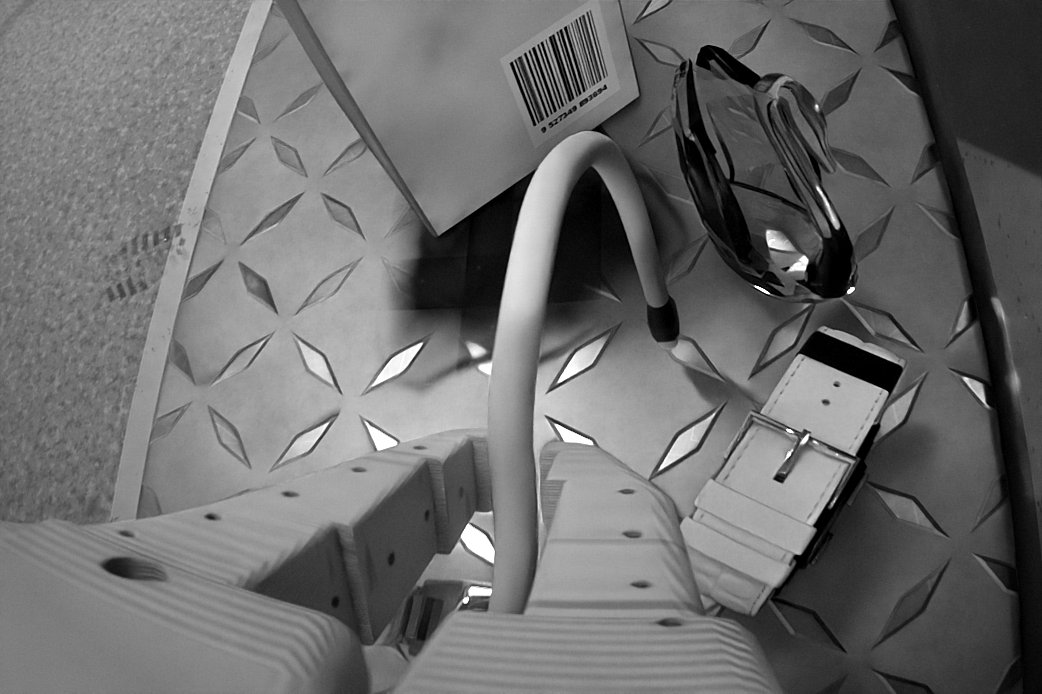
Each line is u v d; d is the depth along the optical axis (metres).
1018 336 0.187
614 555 0.064
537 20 0.255
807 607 0.176
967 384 0.209
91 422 0.851
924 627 0.162
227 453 0.240
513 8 0.247
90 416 0.857
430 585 0.191
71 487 0.786
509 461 0.093
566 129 0.292
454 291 0.268
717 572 0.152
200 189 1.083
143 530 0.059
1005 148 0.196
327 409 0.247
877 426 0.196
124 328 0.944
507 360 0.096
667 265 0.260
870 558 0.182
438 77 0.244
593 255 0.268
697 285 0.253
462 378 0.247
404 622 0.148
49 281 1.020
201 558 0.056
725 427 0.220
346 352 0.260
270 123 0.340
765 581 0.143
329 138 0.327
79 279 1.013
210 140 1.144
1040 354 0.170
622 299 0.256
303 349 0.264
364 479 0.079
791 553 0.144
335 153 0.321
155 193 1.096
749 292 0.248
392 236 0.289
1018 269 0.188
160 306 0.959
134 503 0.767
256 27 1.295
